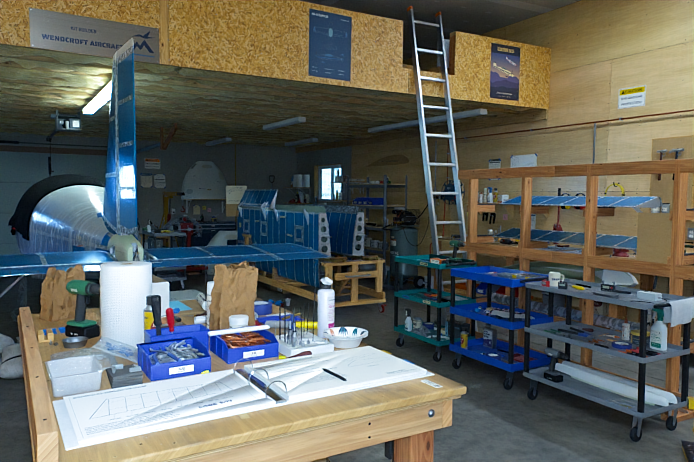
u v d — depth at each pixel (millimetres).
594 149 6506
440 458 3263
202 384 1696
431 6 6849
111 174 3865
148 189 11565
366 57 5714
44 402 1340
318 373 1783
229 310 2244
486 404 4104
